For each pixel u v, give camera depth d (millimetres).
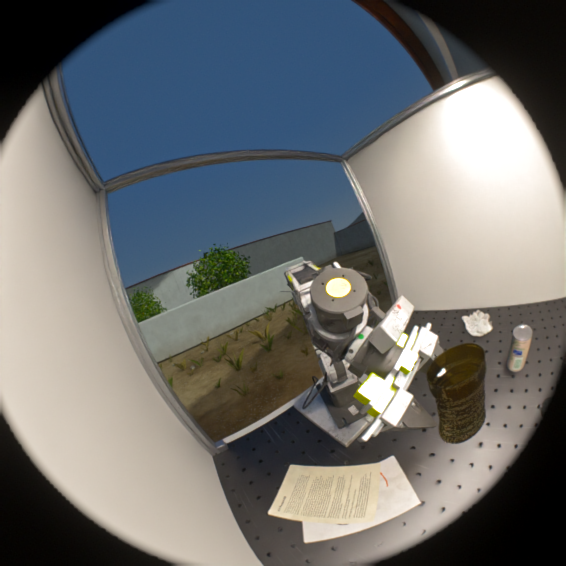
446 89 163
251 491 211
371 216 748
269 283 5698
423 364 174
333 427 342
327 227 15408
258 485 228
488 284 358
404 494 88
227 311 5023
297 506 153
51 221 115
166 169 395
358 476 185
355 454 246
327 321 185
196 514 85
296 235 13776
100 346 191
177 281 9732
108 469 52
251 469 283
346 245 15014
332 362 375
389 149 538
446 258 513
